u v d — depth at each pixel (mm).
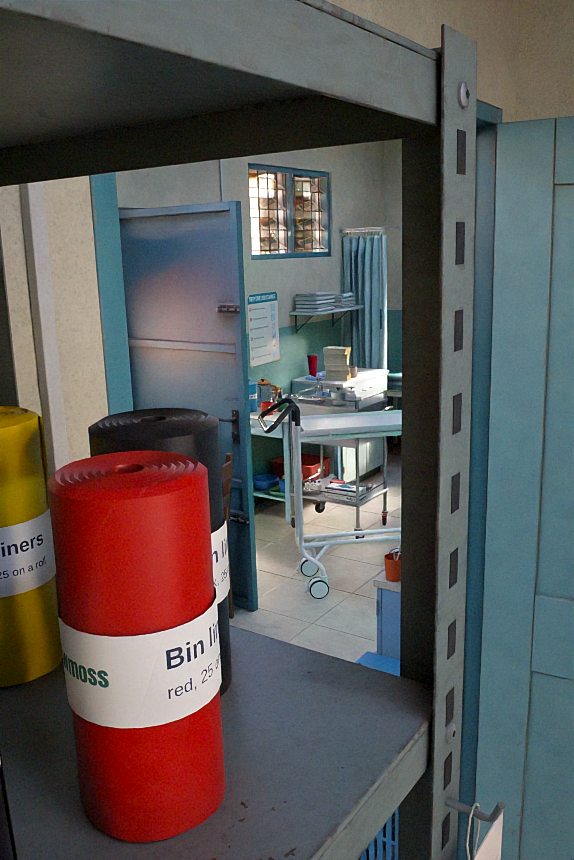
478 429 1654
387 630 2450
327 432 3937
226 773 363
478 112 1414
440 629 387
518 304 1507
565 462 1534
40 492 437
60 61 305
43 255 642
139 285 4057
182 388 4020
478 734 1761
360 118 382
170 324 3977
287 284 5727
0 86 345
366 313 6261
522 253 1482
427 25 1209
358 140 385
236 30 217
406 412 408
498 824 461
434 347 391
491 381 1569
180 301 3901
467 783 1859
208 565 317
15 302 640
